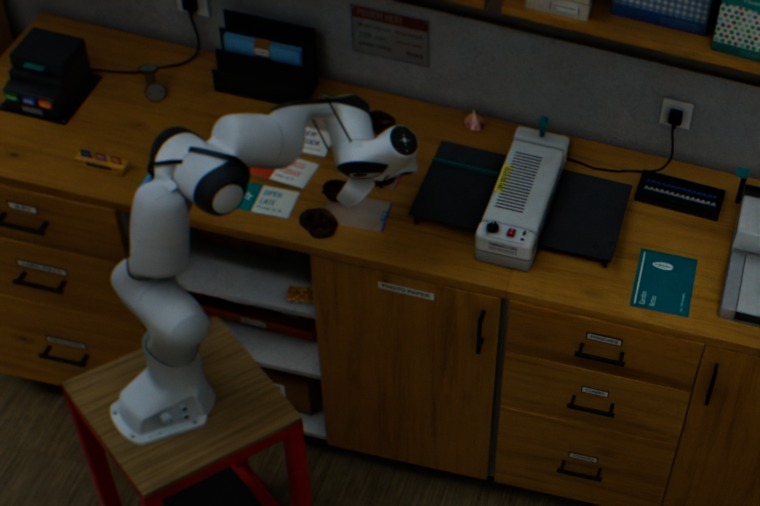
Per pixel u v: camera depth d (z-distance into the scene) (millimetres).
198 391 2819
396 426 3528
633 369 3200
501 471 3620
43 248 3172
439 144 3350
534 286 3081
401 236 3110
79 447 3602
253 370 2987
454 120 3423
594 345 3152
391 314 3173
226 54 3278
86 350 3467
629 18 2971
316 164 3217
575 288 3101
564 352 3188
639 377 3220
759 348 3082
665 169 3448
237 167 2463
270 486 3631
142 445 2803
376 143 2762
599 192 3277
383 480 3712
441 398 3403
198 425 2852
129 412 2783
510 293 3059
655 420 3343
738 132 3379
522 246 3031
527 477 3624
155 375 2755
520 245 3030
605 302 3089
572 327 3113
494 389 3352
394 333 3227
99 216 3054
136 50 3376
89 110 3198
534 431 3455
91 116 3186
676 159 3479
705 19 2944
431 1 3224
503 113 3443
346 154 2750
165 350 2661
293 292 3284
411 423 3507
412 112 3413
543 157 3242
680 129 3399
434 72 3372
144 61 3353
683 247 3263
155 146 2474
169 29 3390
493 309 3105
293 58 3277
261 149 2510
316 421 3673
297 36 3305
